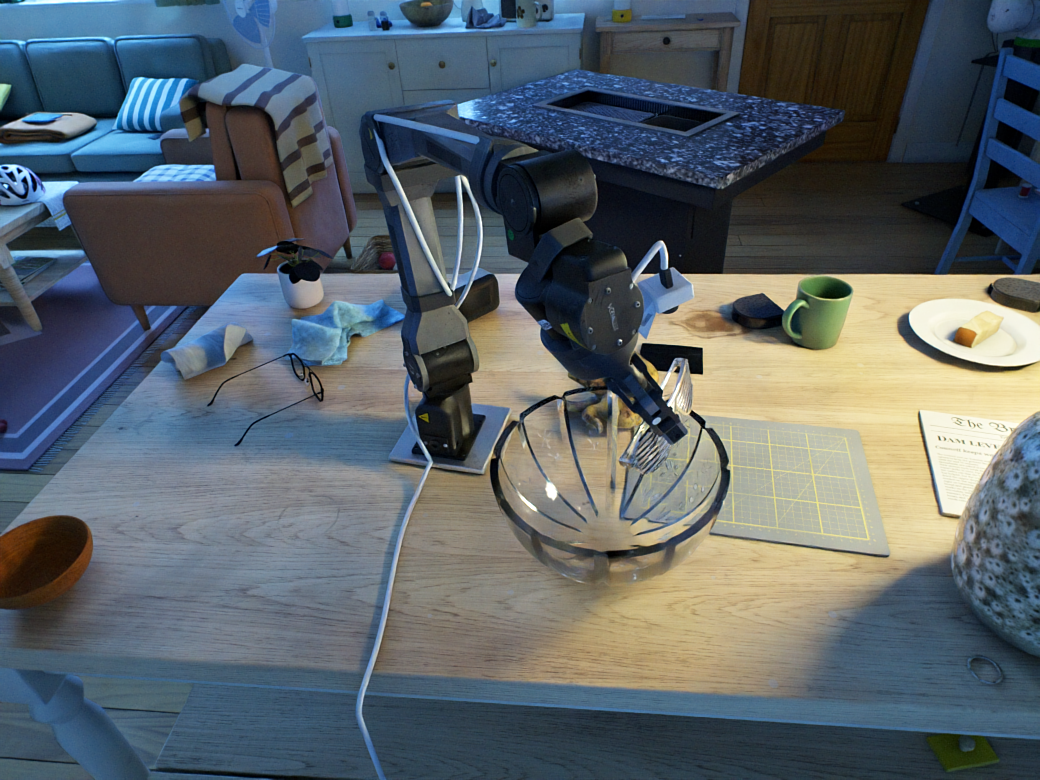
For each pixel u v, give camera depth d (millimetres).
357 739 934
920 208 3328
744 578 748
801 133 2110
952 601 712
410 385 1067
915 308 1144
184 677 718
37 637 729
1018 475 602
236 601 754
